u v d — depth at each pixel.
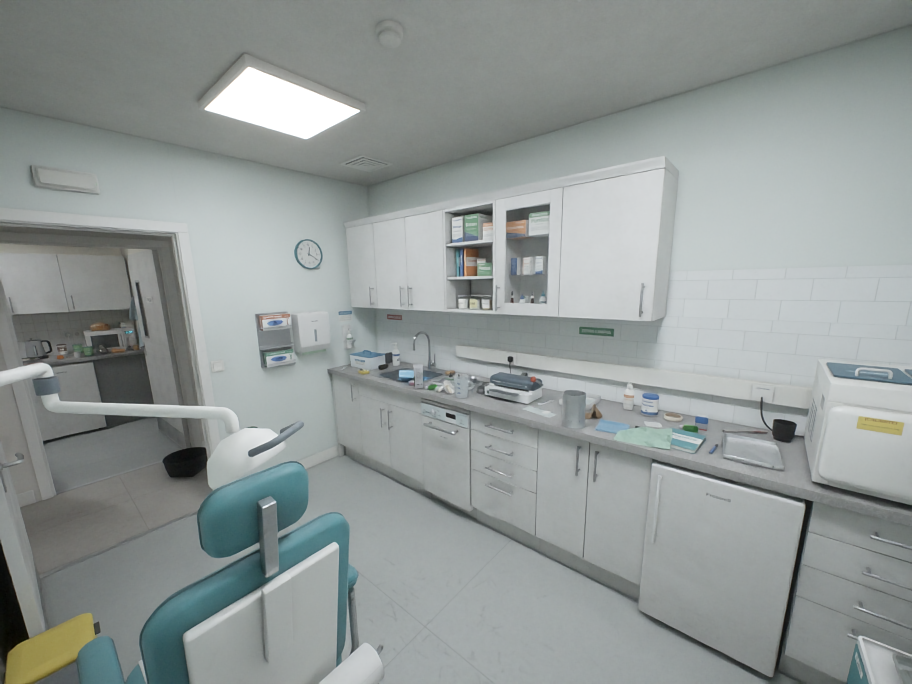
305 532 0.905
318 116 1.995
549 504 2.148
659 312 1.983
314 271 3.287
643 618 1.860
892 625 1.300
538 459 2.146
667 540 1.712
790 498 1.415
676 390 2.131
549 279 2.185
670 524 1.692
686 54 1.569
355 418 3.352
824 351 1.707
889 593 1.292
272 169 2.923
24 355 4.329
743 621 1.564
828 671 1.437
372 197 3.579
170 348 3.632
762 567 1.489
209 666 0.758
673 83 1.802
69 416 4.236
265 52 1.495
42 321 4.407
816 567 1.410
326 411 3.541
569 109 2.055
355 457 3.585
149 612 1.955
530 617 1.879
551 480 2.112
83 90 1.752
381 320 3.784
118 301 4.675
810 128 1.628
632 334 2.237
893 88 1.464
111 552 2.405
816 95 1.600
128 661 1.701
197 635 0.719
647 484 1.768
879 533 1.284
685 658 1.661
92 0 1.206
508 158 2.586
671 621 1.760
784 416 1.838
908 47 1.426
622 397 2.336
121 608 1.983
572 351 2.502
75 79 1.658
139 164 2.322
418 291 2.913
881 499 1.291
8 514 1.400
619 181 1.858
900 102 1.459
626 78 1.748
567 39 1.454
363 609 1.945
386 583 2.110
